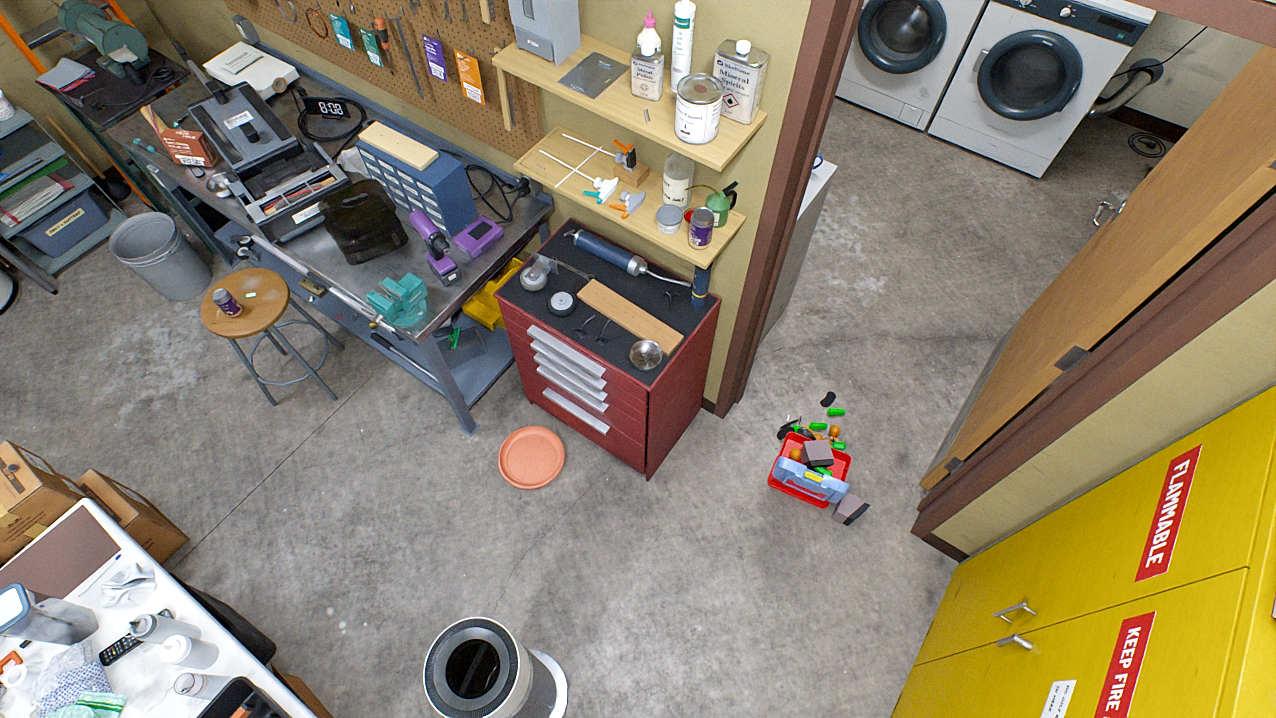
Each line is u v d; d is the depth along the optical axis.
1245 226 1.305
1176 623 1.192
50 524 2.249
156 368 3.192
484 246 2.401
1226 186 1.420
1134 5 3.022
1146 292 1.624
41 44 3.138
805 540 2.748
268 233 2.363
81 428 3.028
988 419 2.301
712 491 2.860
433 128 2.674
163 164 2.666
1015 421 2.105
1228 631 1.062
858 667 2.498
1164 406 1.578
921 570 2.683
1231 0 0.990
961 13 3.407
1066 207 3.713
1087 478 1.909
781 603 2.619
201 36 3.395
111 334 3.295
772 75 1.556
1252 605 1.048
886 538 2.751
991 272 3.475
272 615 2.603
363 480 2.892
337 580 2.672
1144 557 1.406
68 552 1.999
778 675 2.485
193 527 2.787
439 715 2.421
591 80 1.704
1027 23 3.265
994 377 2.709
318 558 2.718
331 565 2.703
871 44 3.777
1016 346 2.665
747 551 2.725
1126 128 4.050
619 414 2.438
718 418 3.041
